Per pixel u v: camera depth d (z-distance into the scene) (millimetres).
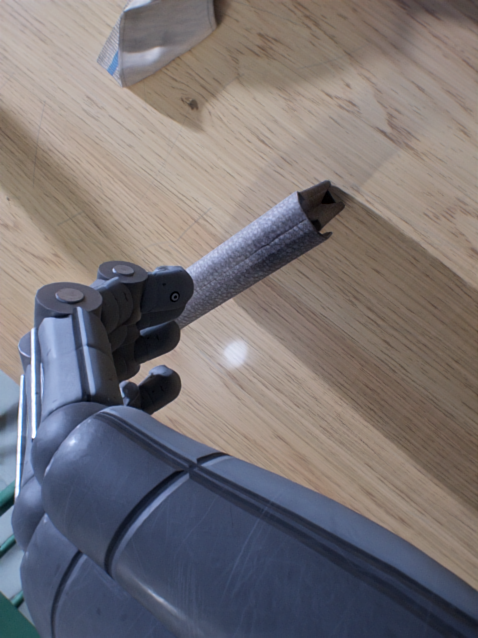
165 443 71
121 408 77
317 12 262
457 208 270
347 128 278
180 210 344
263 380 369
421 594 54
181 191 338
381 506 367
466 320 290
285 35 273
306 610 53
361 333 322
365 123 273
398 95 261
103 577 71
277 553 57
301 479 390
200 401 404
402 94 260
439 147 262
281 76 282
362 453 357
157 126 327
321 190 265
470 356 297
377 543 59
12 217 416
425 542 363
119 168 352
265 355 360
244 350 366
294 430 375
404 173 274
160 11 293
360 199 290
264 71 285
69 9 322
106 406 83
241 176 316
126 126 337
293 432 376
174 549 60
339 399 348
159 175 341
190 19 281
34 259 424
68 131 359
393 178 278
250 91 293
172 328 186
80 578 73
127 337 160
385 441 345
